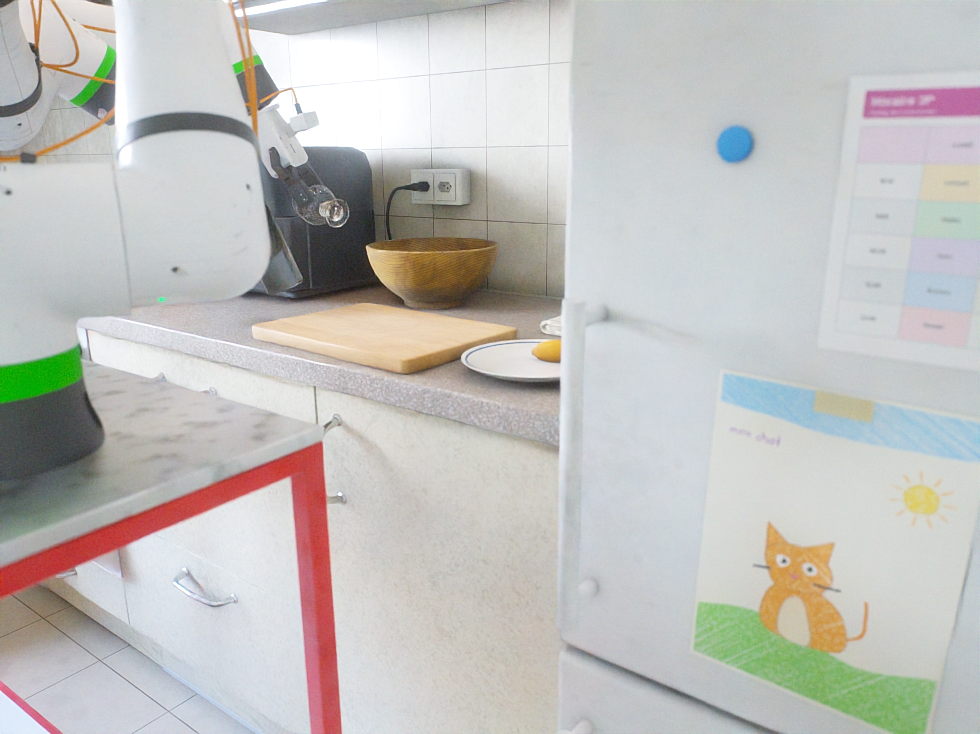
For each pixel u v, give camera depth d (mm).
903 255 582
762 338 661
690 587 756
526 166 1540
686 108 659
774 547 693
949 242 562
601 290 746
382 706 1239
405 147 1720
